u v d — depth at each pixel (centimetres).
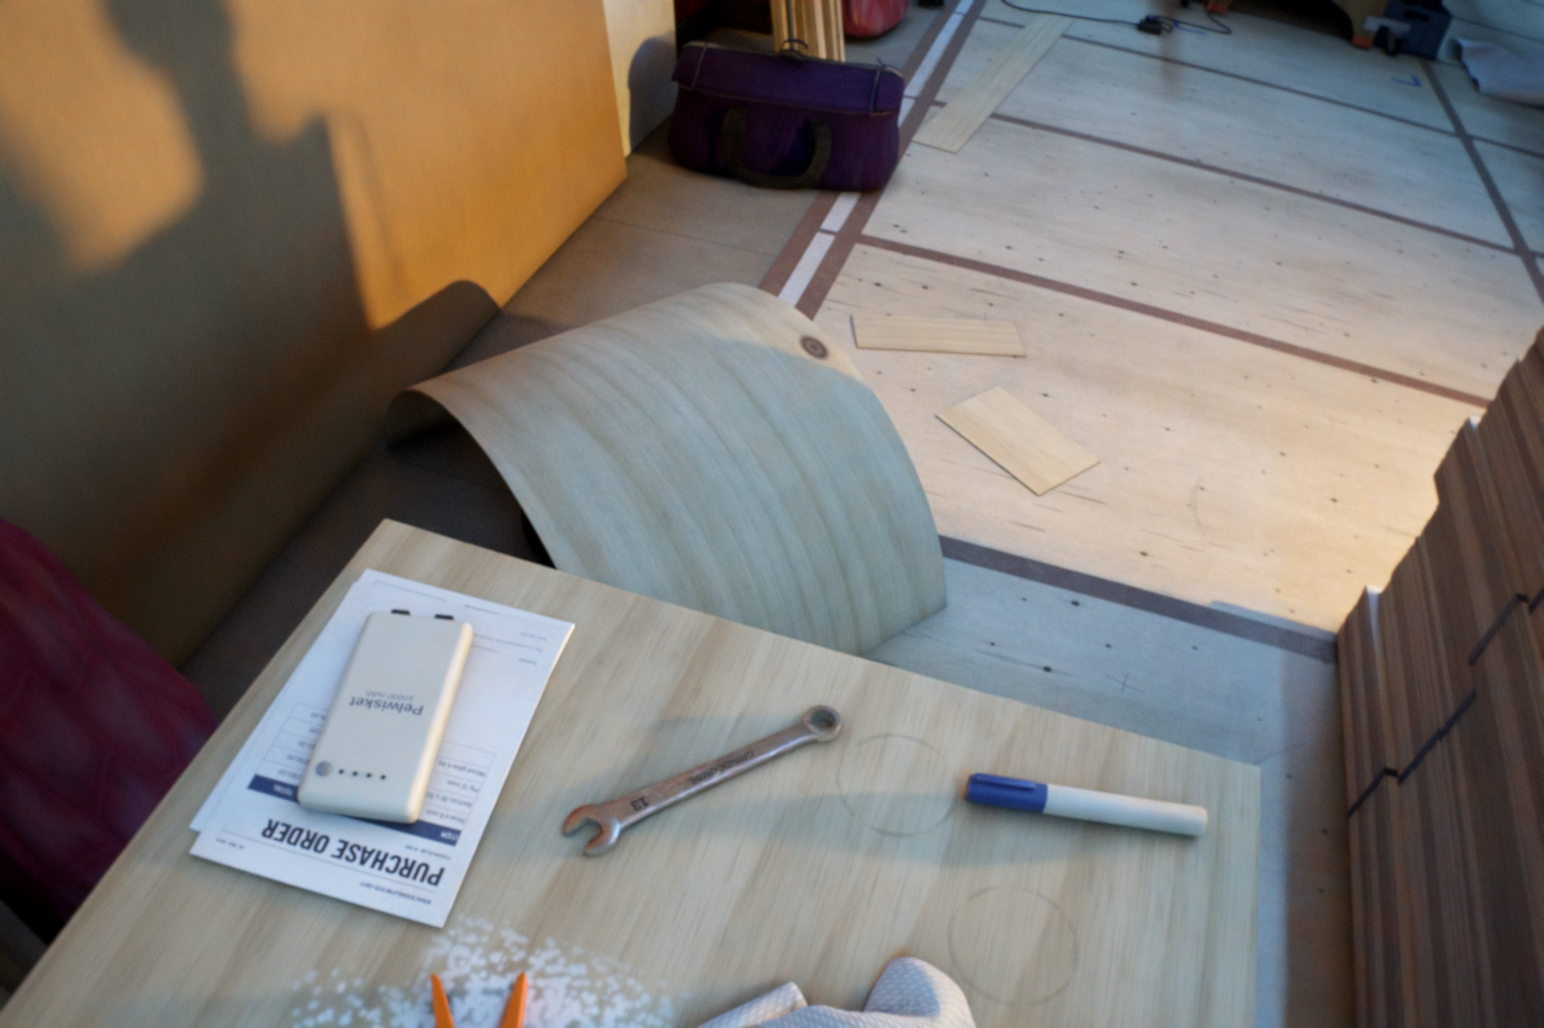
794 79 253.8
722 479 148.9
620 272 231.6
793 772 63.3
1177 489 194.5
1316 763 151.9
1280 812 145.4
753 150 260.6
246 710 62.8
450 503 177.0
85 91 116.8
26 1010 48.2
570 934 54.8
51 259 117.0
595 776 62.0
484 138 201.2
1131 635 167.8
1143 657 164.7
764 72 254.3
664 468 146.6
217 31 134.1
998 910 57.7
